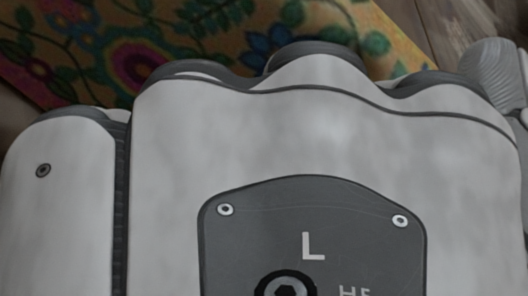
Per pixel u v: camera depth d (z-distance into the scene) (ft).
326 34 0.644
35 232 0.356
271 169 0.378
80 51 0.741
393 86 0.466
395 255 0.346
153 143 0.387
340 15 0.642
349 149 0.388
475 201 0.375
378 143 0.396
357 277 0.333
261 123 0.400
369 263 0.340
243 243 0.345
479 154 0.396
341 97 0.407
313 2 0.633
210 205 0.358
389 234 0.354
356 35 0.649
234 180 0.373
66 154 0.382
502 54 0.580
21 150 0.395
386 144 0.397
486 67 0.575
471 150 0.396
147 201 0.362
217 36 0.676
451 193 0.376
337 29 0.643
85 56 0.744
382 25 0.668
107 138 0.389
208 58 0.698
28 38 0.751
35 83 0.795
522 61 0.585
